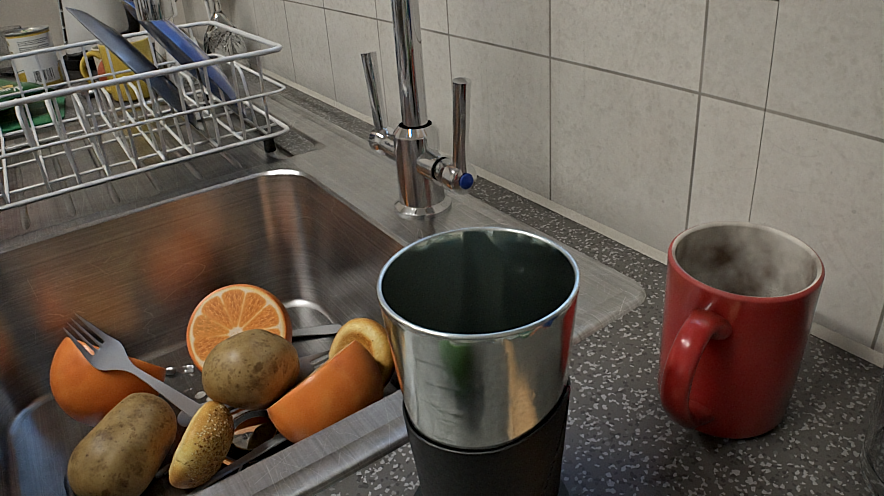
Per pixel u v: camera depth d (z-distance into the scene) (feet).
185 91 3.345
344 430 1.116
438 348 0.678
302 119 2.778
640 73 1.518
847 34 1.108
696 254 1.167
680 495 0.977
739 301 0.942
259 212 2.262
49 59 3.496
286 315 1.984
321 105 2.991
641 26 1.472
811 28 1.158
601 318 1.398
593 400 1.184
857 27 1.090
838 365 1.237
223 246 2.205
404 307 0.844
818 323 1.332
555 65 1.740
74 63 3.947
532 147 1.927
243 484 1.004
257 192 2.239
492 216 1.868
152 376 1.725
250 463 1.692
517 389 0.714
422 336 0.679
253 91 3.247
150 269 2.057
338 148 2.430
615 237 1.740
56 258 1.858
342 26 2.689
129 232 1.985
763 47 1.248
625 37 1.520
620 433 1.105
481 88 2.039
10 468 1.639
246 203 2.223
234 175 2.216
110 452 1.480
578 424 1.129
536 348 0.697
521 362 0.695
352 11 2.577
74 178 2.296
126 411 1.570
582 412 1.156
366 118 2.746
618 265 1.621
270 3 3.284
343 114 2.849
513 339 0.673
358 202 1.985
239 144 2.334
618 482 1.007
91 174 2.327
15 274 1.790
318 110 2.919
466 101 1.590
